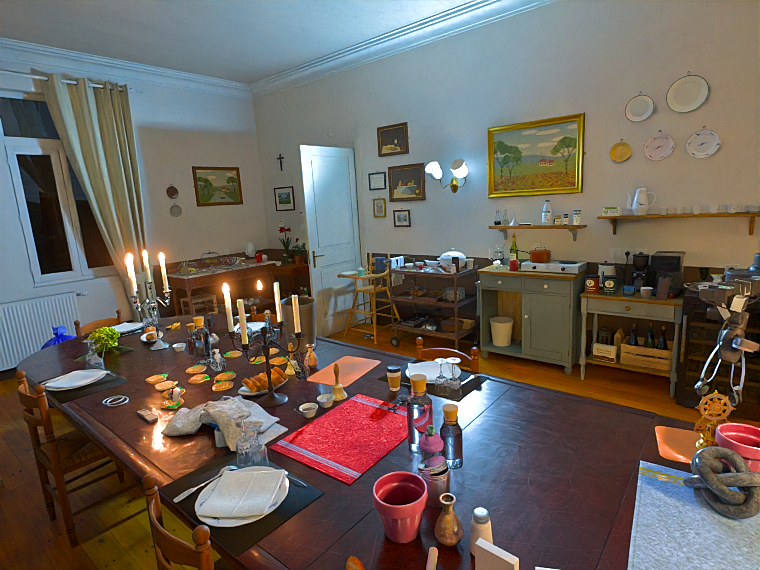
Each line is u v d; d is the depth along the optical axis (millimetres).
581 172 3826
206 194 6107
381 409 1818
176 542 1094
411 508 1070
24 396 2079
